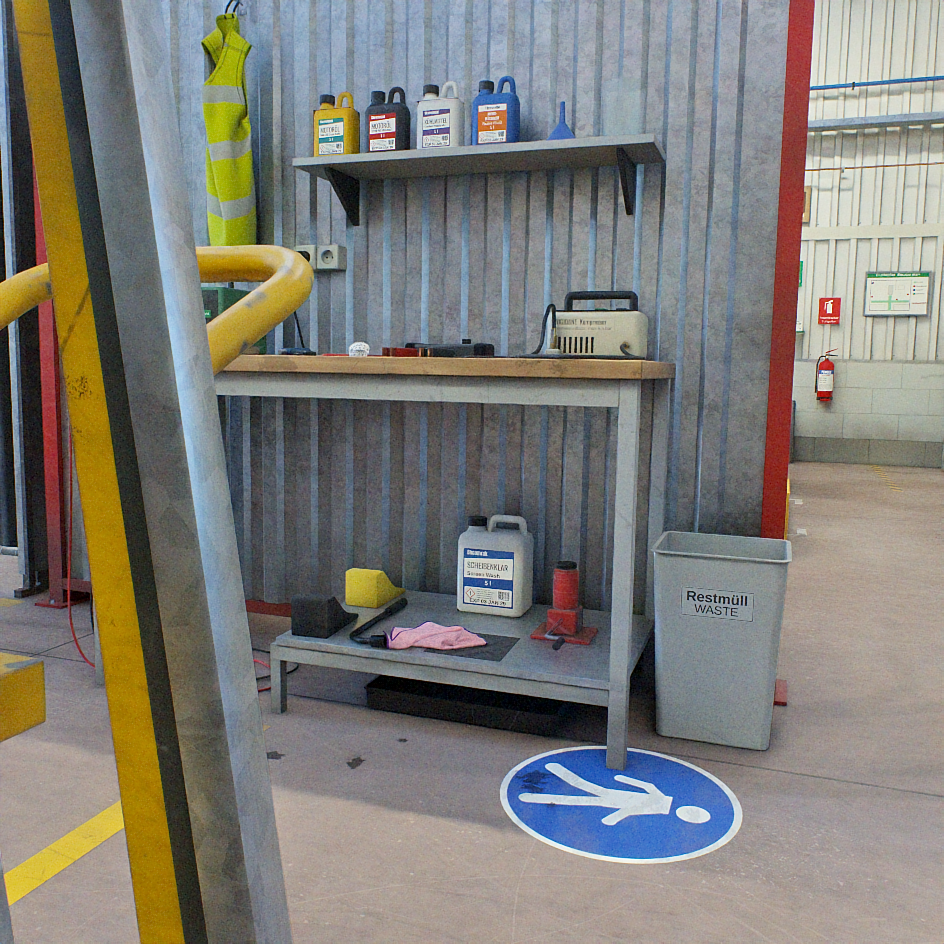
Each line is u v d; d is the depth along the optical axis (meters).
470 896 1.463
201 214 2.811
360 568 2.773
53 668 2.512
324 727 2.135
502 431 2.562
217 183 2.577
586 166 2.381
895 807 1.790
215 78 2.576
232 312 0.528
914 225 8.298
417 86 2.532
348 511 2.753
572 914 1.419
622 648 1.900
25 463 3.231
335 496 2.756
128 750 0.460
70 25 0.414
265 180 2.724
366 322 2.680
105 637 0.458
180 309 0.398
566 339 2.201
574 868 1.550
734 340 2.334
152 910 0.466
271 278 0.568
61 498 3.127
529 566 2.438
